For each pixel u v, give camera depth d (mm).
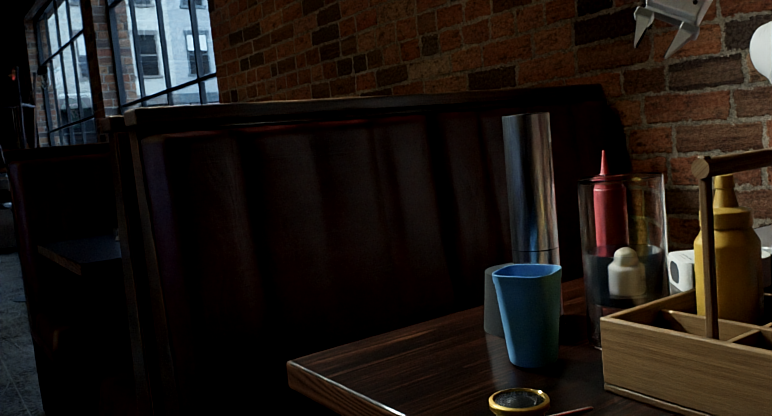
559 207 1671
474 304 1502
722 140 1600
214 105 1258
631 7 1749
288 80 3306
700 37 1610
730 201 639
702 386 560
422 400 668
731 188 641
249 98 3694
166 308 1211
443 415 629
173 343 1208
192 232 1180
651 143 1754
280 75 3366
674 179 1715
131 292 1382
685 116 1668
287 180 1283
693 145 1661
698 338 559
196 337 1173
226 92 3935
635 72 1764
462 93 1582
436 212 1468
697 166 546
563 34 1935
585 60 1886
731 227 629
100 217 2899
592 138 1758
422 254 1438
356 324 1339
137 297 1364
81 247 2176
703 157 543
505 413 572
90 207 2874
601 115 1784
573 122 1739
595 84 1836
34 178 2769
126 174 1339
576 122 1747
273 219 1262
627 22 1764
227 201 1219
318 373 775
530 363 719
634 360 615
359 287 1349
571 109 1741
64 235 2816
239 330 1208
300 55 3177
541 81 2022
